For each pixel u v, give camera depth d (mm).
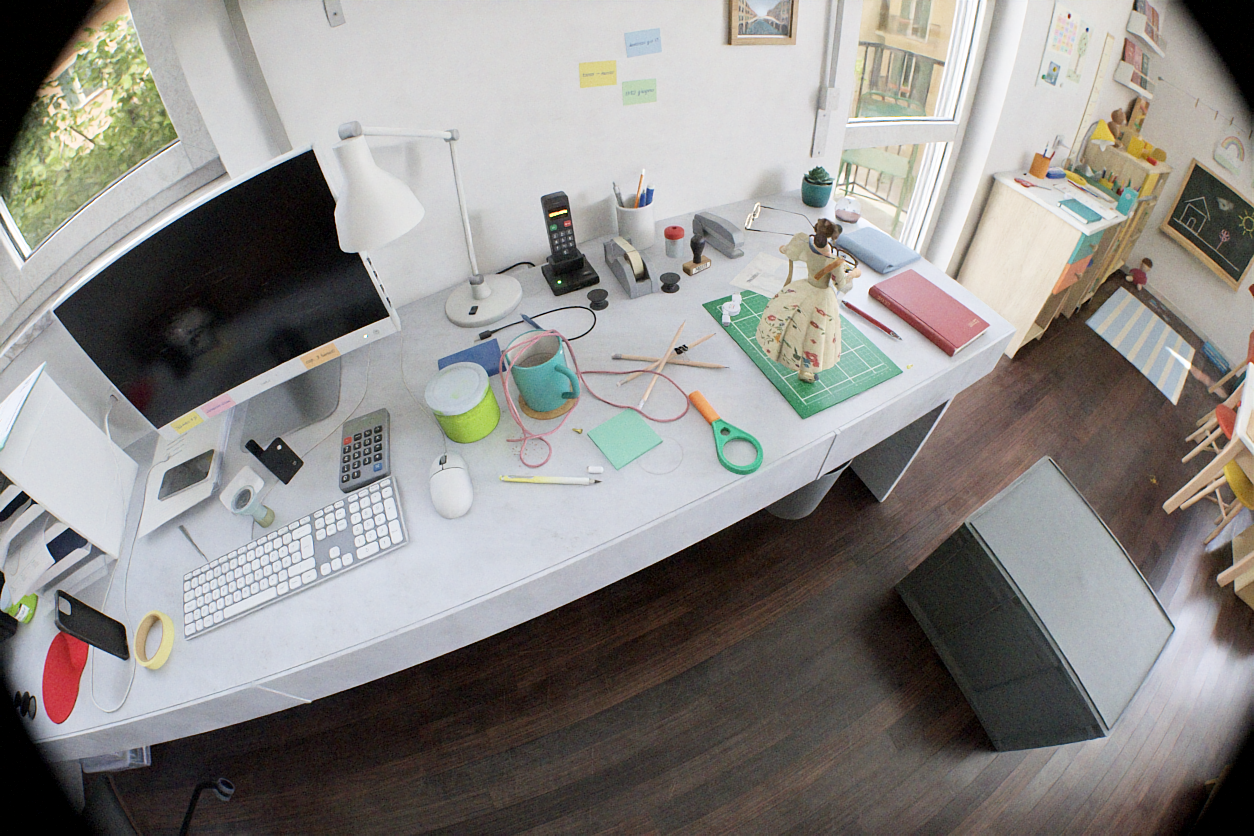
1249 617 762
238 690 413
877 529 1305
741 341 746
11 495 315
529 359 679
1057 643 651
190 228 434
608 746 987
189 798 758
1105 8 927
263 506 567
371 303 668
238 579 502
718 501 591
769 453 609
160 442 675
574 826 859
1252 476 753
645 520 559
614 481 597
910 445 1151
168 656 426
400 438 665
